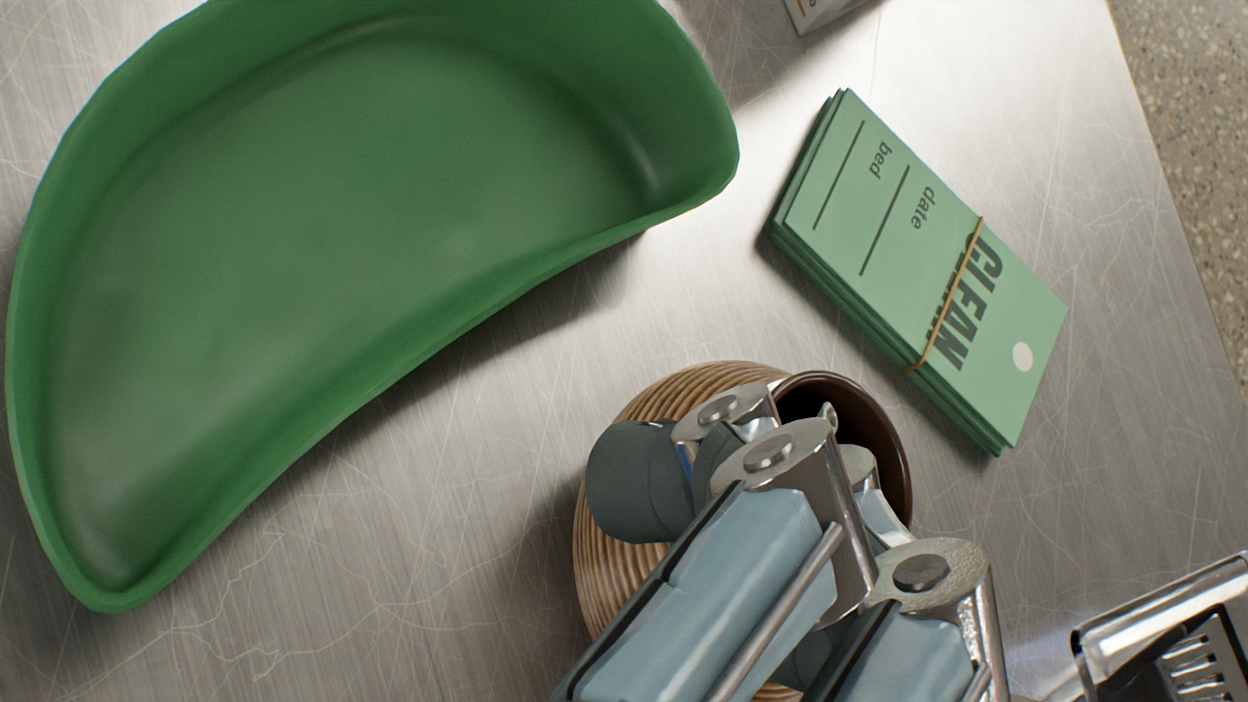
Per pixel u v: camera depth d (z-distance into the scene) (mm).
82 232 555
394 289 595
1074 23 744
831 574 199
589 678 175
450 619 581
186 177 575
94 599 496
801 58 685
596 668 176
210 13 548
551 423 610
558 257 578
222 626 551
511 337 611
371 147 603
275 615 558
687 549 192
